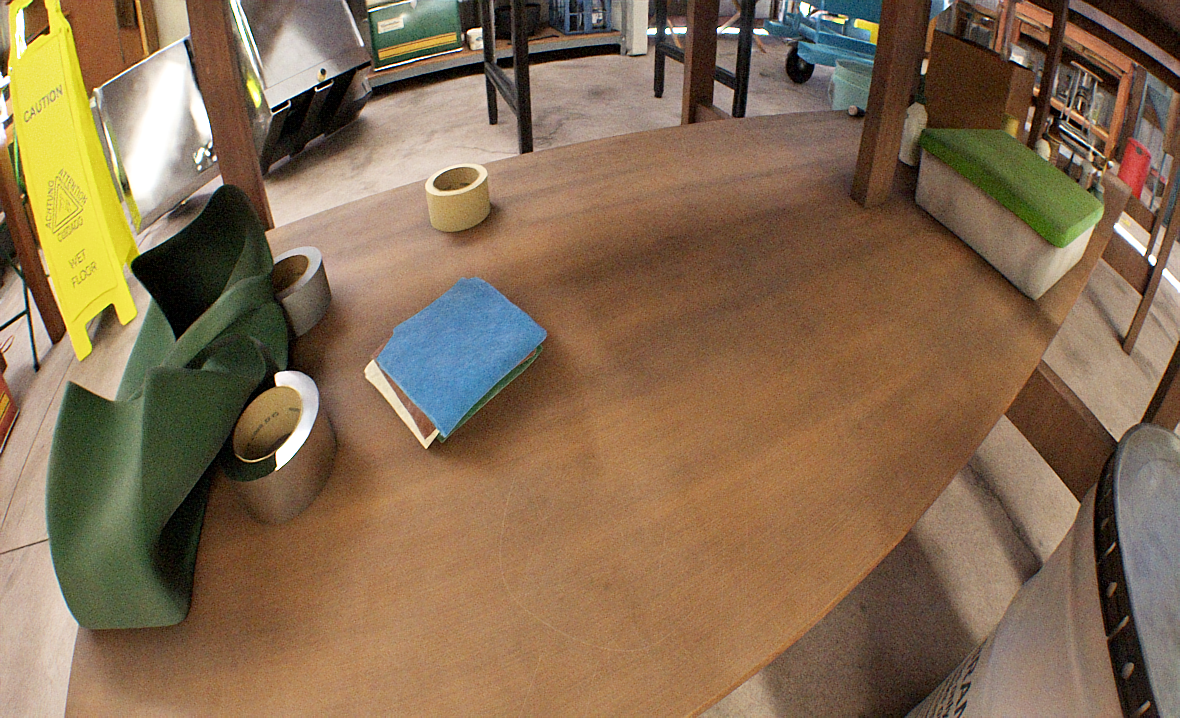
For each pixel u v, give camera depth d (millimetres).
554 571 325
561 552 335
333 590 299
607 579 321
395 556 325
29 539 429
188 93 1375
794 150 926
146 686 203
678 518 355
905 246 660
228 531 316
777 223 692
